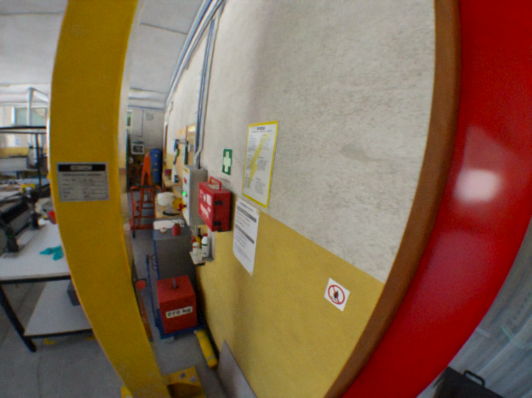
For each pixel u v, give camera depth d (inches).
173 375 43.26
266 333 26.75
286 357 22.54
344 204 15.25
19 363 23.97
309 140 18.25
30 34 44.37
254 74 26.89
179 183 83.00
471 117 15.51
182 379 42.80
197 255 44.47
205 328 64.24
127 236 20.45
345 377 18.79
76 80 11.56
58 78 10.51
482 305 14.38
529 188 11.10
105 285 17.44
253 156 27.57
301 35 17.99
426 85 9.29
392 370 22.61
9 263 29.32
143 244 113.79
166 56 101.06
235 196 33.75
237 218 33.28
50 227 53.19
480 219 15.52
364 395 25.93
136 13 13.18
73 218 14.35
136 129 226.43
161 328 54.91
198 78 59.54
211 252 48.56
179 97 104.33
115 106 14.39
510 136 12.30
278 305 23.74
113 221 16.84
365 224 13.70
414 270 19.84
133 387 21.83
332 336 16.19
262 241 26.47
